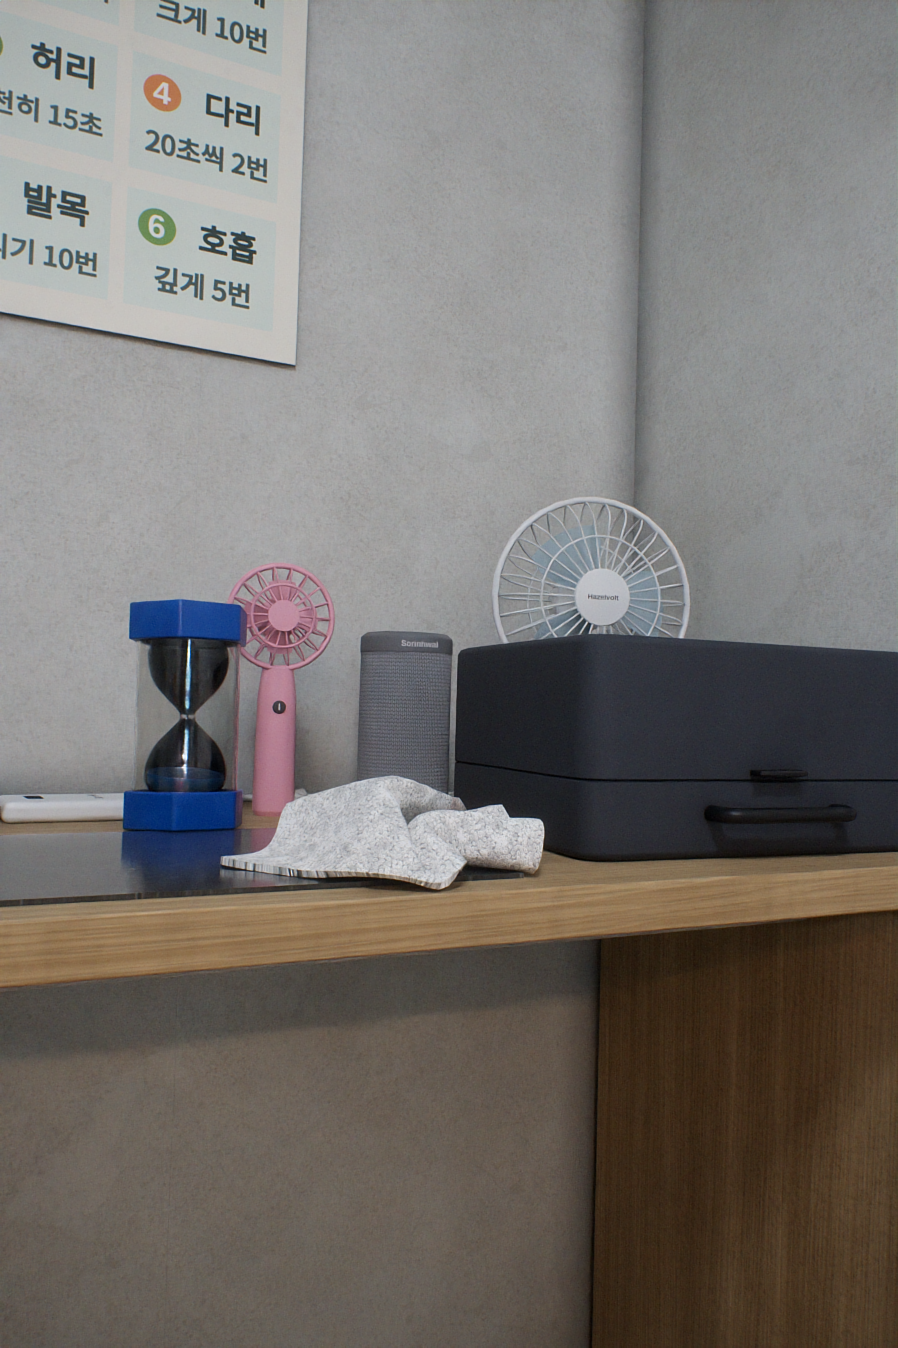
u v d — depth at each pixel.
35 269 0.905
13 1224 0.888
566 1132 1.140
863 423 0.901
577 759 0.645
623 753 0.641
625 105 1.205
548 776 0.680
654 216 1.186
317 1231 1.010
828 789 0.703
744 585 1.027
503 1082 1.106
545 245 1.152
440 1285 1.068
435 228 1.090
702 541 1.087
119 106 0.941
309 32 1.031
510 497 1.125
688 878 0.584
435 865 0.528
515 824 0.573
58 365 0.919
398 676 0.912
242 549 0.990
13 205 0.898
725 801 0.670
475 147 1.114
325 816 0.582
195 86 0.973
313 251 1.028
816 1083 0.860
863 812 0.714
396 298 1.068
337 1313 1.017
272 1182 0.991
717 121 1.093
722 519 1.060
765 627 0.998
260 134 1.000
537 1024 1.127
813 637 0.943
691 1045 1.002
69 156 0.920
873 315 0.896
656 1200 1.040
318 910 0.484
